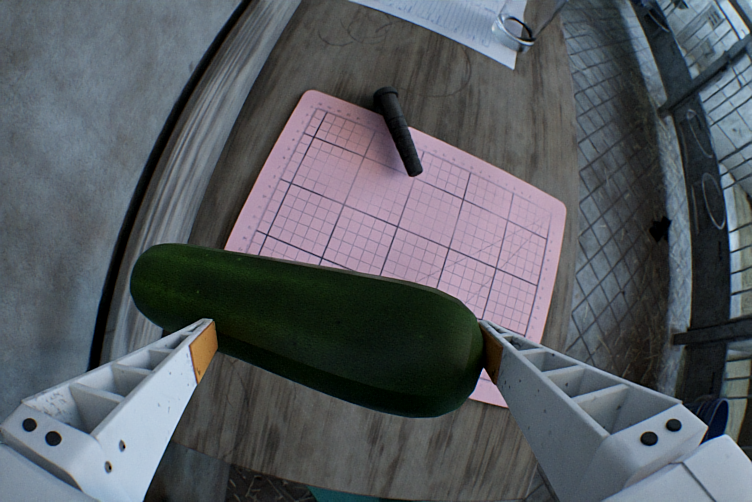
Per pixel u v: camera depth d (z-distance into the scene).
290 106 0.350
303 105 0.349
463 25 0.423
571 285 0.354
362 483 0.272
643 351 1.317
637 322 1.346
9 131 0.082
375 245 0.326
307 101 0.351
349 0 0.404
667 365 1.328
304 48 0.371
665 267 1.462
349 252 0.321
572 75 1.651
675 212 1.582
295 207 0.322
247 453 0.263
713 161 1.282
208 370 0.277
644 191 1.550
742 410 1.287
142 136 0.208
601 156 1.533
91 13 0.106
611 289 1.356
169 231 0.254
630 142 1.621
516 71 0.418
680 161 1.722
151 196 0.217
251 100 0.345
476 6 0.442
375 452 0.282
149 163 0.230
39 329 0.125
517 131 0.391
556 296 0.348
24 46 0.071
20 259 0.107
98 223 0.180
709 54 1.214
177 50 0.210
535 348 0.102
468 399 0.307
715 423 0.826
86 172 0.155
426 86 0.384
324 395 0.289
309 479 0.266
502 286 0.337
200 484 0.559
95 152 0.158
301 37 0.375
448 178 0.355
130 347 0.213
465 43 0.413
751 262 1.677
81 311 0.172
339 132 0.348
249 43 0.291
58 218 0.136
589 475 0.051
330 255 0.317
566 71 0.442
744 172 1.713
